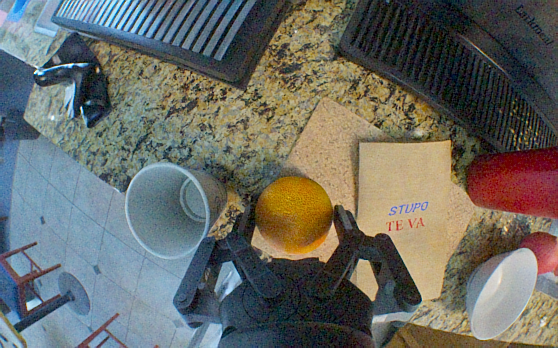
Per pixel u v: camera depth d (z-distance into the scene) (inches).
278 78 9.06
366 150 8.22
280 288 3.70
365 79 8.94
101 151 9.46
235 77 7.53
